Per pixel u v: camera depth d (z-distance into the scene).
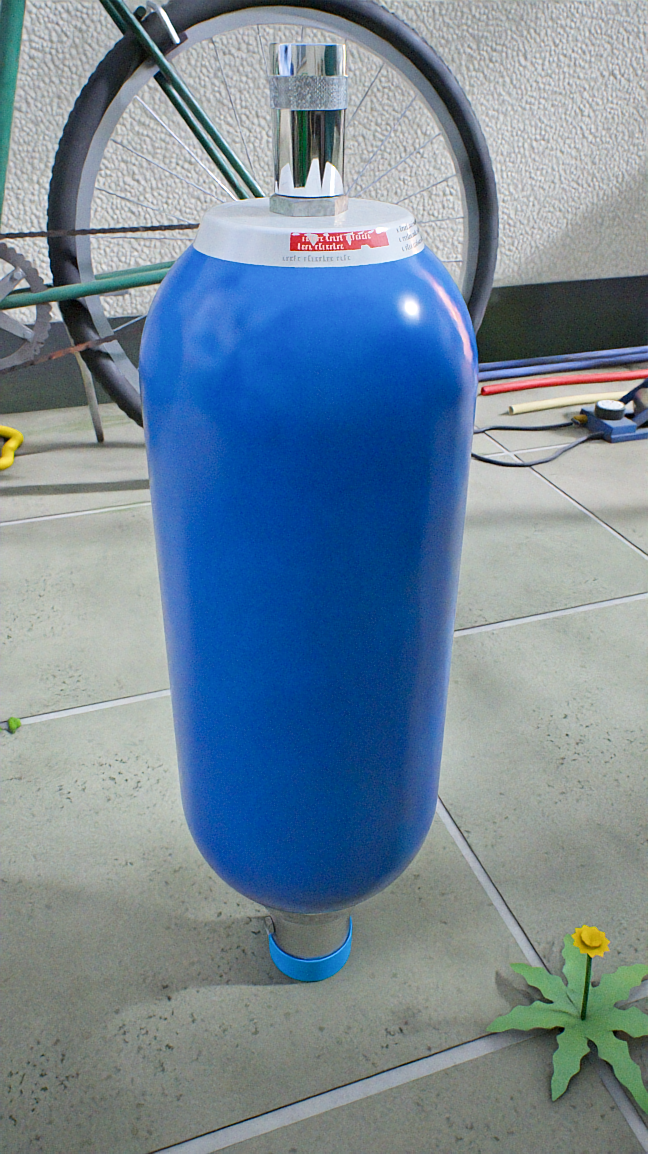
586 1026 0.613
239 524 0.404
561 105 1.699
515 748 0.867
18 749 0.860
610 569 1.164
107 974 0.653
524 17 1.599
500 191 1.741
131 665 0.977
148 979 0.650
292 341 0.366
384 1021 0.623
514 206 1.766
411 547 0.422
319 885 0.518
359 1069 0.594
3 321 1.163
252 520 0.401
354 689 0.449
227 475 0.394
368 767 0.480
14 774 0.830
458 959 0.666
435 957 0.668
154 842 0.761
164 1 1.406
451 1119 0.567
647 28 1.682
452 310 0.401
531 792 0.816
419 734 0.495
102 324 1.232
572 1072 0.580
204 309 0.379
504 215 1.768
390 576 0.423
